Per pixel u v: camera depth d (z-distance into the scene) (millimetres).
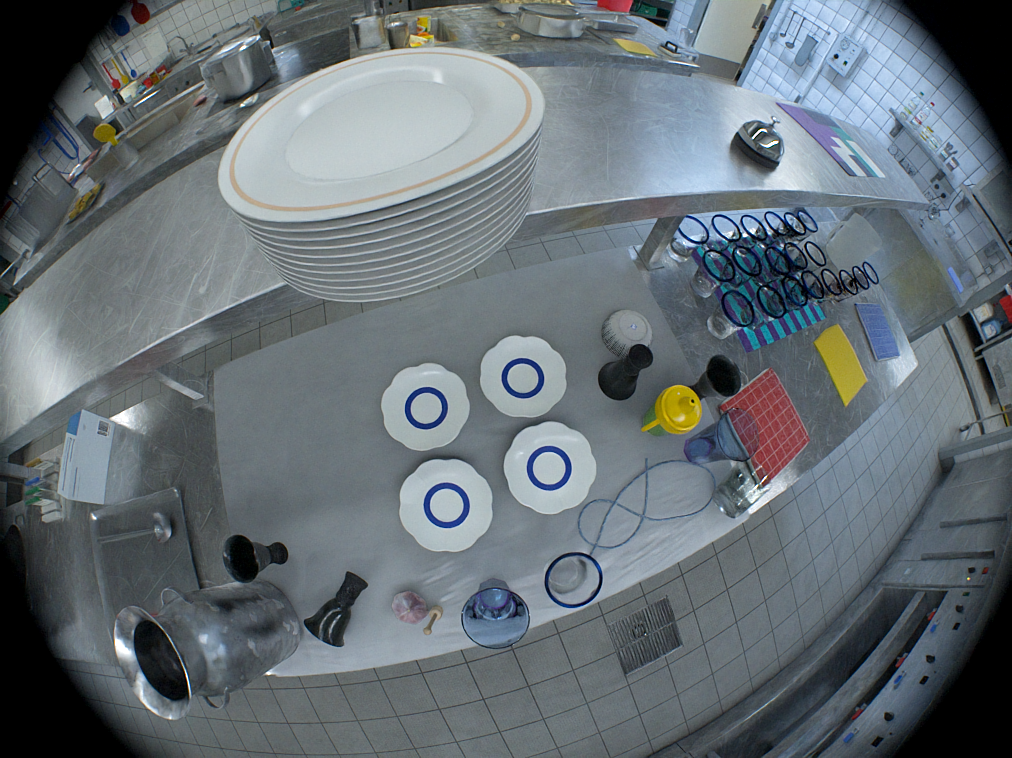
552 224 339
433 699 1103
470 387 651
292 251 199
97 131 589
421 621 504
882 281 1655
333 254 199
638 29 1440
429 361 663
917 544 1154
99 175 847
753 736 880
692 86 478
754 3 2106
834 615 1240
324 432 602
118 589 408
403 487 557
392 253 212
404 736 1013
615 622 1274
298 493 560
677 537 577
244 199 175
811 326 769
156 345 249
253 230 184
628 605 1301
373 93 244
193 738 763
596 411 650
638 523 584
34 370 213
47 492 404
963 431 1668
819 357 737
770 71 2092
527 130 203
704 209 384
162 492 503
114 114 1385
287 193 180
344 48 1140
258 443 582
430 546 529
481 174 196
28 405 195
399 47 1281
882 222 1479
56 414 217
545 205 320
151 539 475
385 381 644
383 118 227
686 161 372
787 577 1338
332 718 1004
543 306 718
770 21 1715
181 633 241
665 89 453
